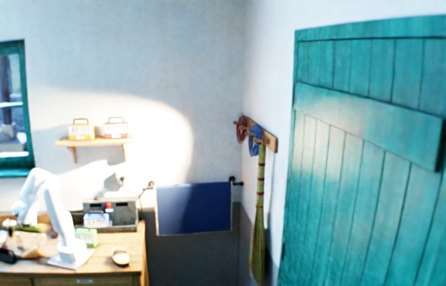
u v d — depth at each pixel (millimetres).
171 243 2403
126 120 2114
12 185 2091
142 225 2222
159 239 2379
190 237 2415
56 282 1688
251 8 1906
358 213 911
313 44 1144
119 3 1911
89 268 1722
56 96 1994
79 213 2202
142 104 2104
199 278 2528
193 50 2066
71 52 1939
